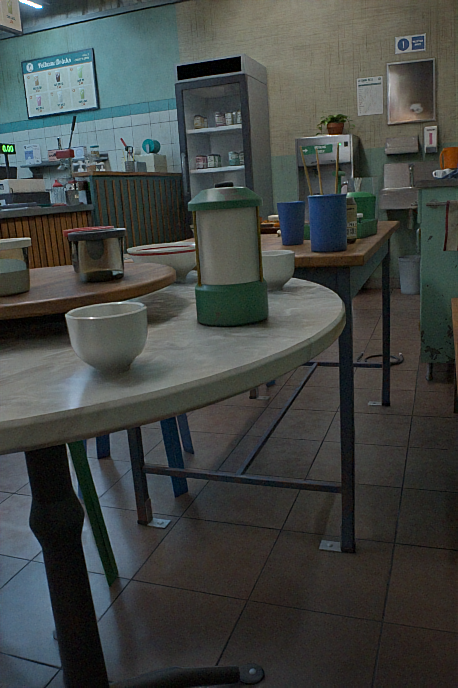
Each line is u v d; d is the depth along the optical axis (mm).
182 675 1019
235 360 506
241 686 1077
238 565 1446
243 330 615
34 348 601
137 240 4600
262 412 2455
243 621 1250
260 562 1452
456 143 4657
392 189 4557
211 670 1055
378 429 2199
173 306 780
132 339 474
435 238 2497
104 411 420
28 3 5594
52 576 866
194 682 1028
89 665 909
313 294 796
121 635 1230
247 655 1153
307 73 4893
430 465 1886
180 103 4674
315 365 2444
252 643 1184
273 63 4962
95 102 5569
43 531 833
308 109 4968
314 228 1306
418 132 4730
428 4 4456
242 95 4496
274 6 4835
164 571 1442
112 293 642
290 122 5046
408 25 4543
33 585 1415
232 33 5006
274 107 5057
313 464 1957
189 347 561
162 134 5456
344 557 1447
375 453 2003
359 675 1081
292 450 2075
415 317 3980
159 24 5192
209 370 483
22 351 592
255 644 1181
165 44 5223
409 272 4738
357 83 4780
